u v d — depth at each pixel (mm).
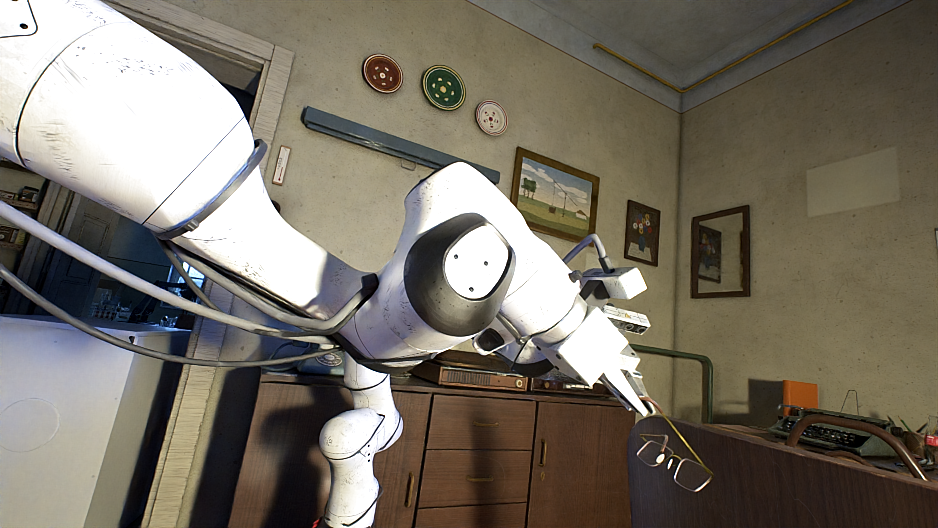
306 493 1246
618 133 2758
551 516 1622
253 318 1653
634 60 2925
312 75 1880
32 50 203
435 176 362
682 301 2754
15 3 203
